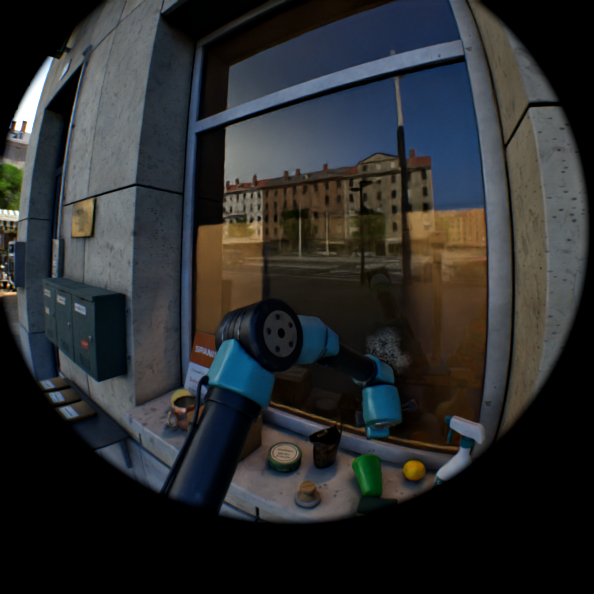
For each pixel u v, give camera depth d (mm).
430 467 626
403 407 606
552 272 378
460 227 1869
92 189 1267
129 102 1135
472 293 1795
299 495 556
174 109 1198
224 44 1292
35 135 2302
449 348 1838
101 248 1166
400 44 834
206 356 1070
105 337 932
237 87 1212
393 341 1641
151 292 1074
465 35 662
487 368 596
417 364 1942
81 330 972
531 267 465
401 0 835
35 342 2074
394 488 573
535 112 400
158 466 863
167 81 1160
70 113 2314
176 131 1209
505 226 603
